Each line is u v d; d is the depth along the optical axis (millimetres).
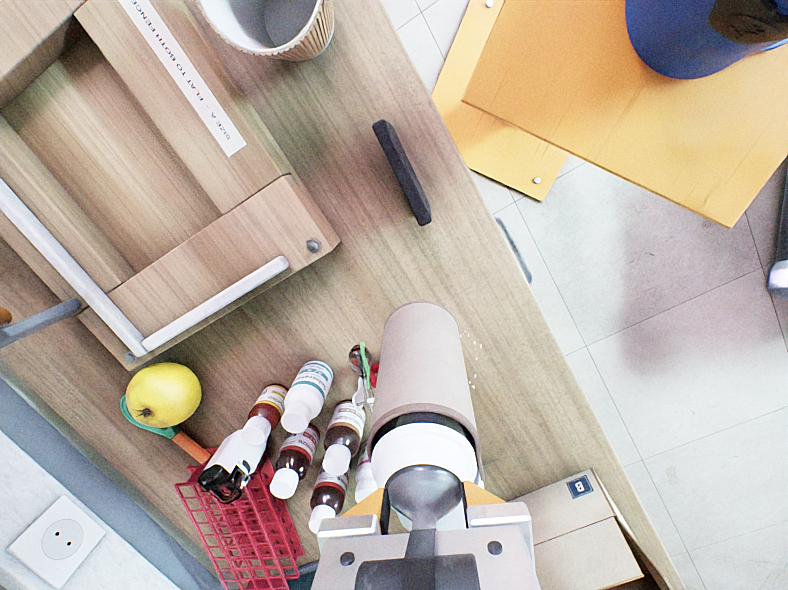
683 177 438
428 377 272
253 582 619
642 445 1610
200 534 587
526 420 570
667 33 357
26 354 574
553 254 1344
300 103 434
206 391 581
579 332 1444
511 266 489
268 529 674
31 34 379
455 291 504
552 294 1396
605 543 494
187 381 522
